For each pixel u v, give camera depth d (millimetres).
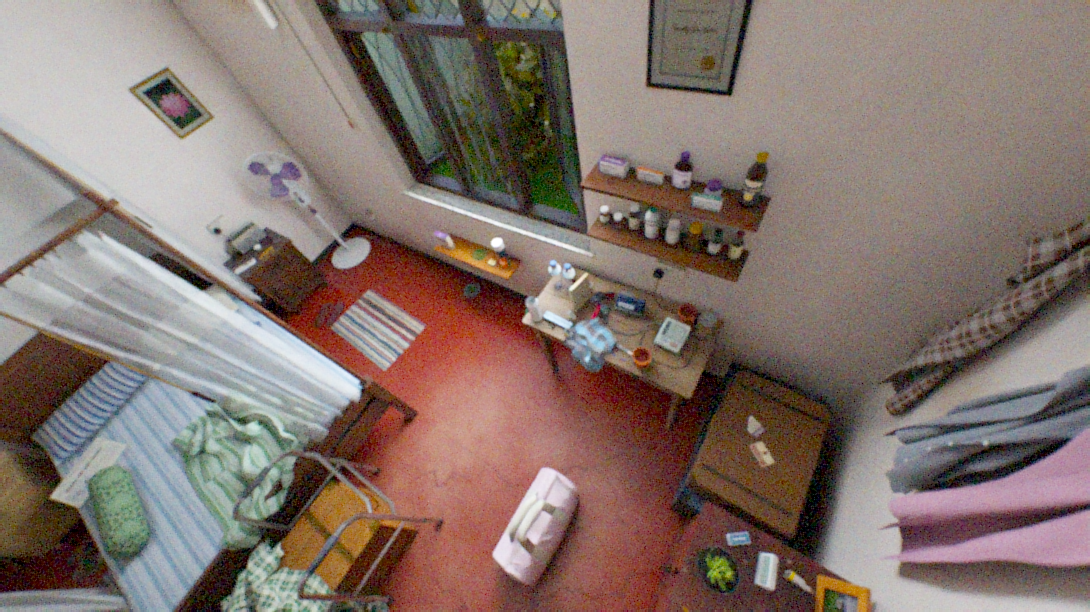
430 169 2747
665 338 1881
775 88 1052
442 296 3345
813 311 1601
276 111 2920
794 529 1535
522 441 2518
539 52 1757
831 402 2024
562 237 2223
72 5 2155
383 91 2261
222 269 2906
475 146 2131
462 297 3296
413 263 3644
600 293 2052
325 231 3856
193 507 2090
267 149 3187
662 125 1315
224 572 1912
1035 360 928
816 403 1771
